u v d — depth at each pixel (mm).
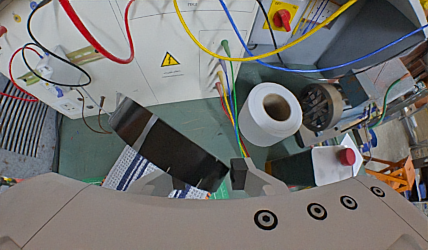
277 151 378
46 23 98
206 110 411
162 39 211
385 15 194
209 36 227
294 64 549
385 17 197
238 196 320
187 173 61
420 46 379
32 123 215
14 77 125
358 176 50
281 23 275
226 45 235
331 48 459
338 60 441
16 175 137
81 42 158
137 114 61
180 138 61
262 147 379
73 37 143
